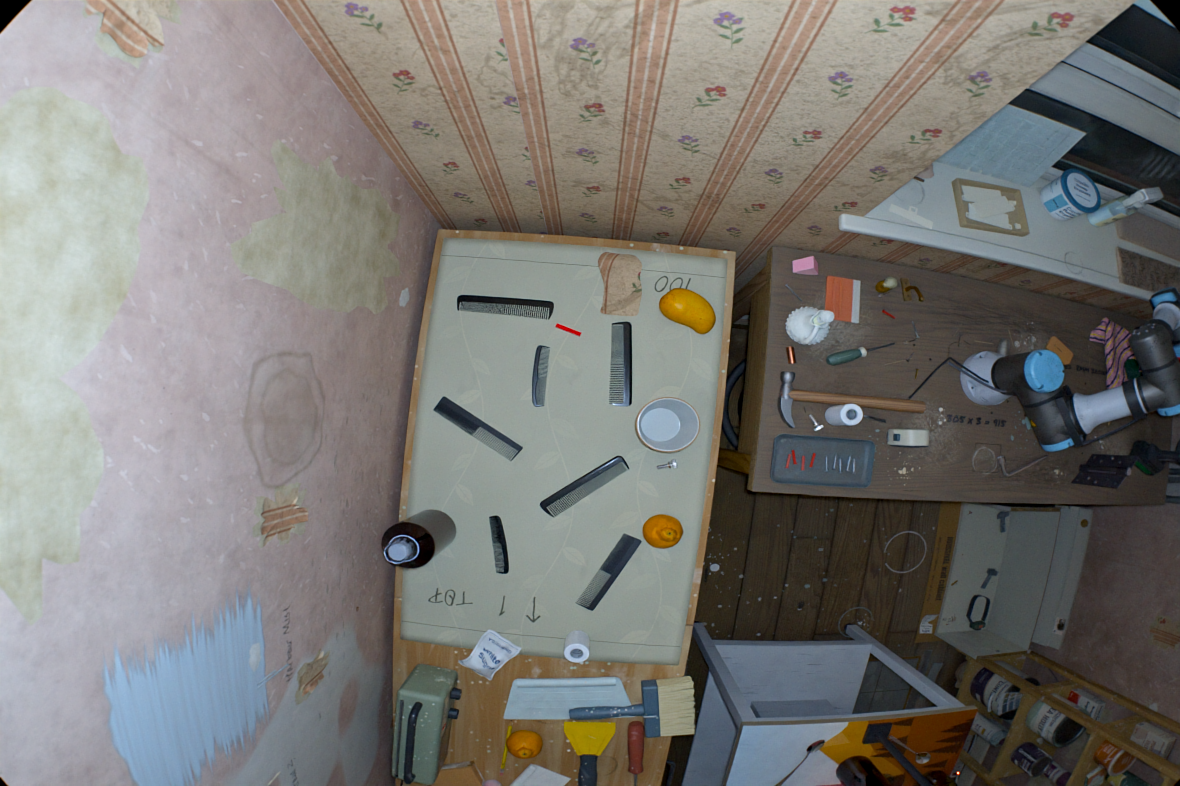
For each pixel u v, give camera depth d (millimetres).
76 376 309
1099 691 1239
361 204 750
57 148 242
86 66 236
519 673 1038
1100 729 994
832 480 1052
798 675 1597
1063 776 1178
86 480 324
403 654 1039
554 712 1031
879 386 1063
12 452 253
